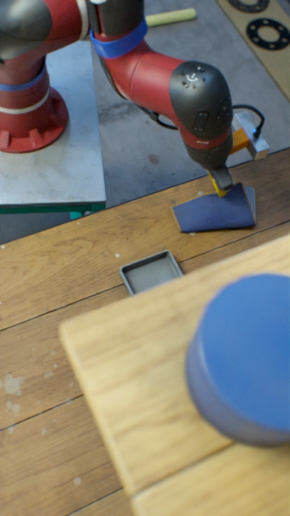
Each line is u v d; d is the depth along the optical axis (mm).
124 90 898
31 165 1206
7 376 985
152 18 2655
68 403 976
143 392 349
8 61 996
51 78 1323
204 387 319
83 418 968
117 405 343
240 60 2659
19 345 1012
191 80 829
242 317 324
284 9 2861
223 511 323
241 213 1156
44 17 916
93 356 356
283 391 307
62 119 1256
